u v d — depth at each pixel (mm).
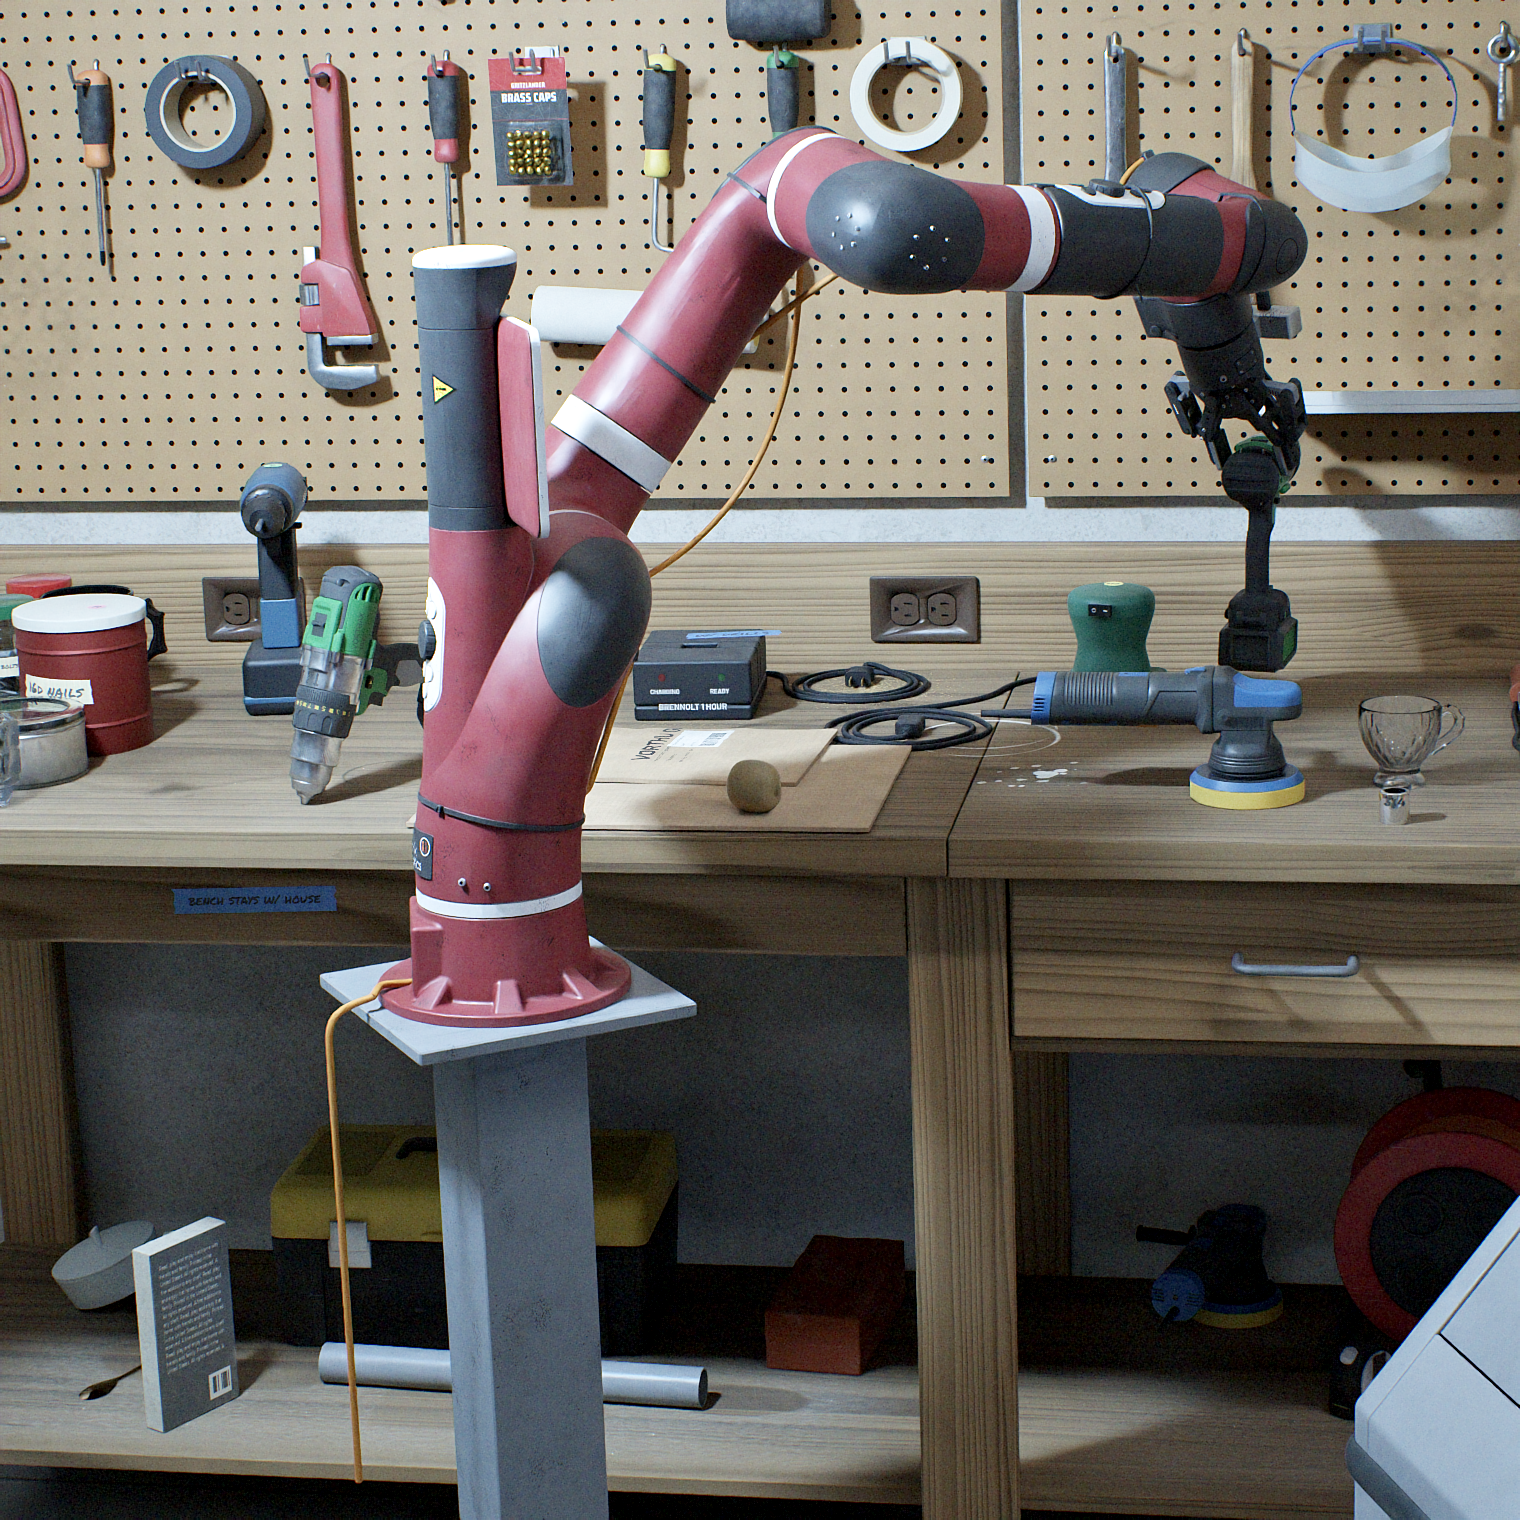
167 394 3856
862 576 3755
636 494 3056
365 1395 3629
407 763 3453
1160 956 3168
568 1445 3025
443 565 2845
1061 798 3241
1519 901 3101
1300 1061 3852
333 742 3296
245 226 3795
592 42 3684
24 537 3950
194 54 3758
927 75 3635
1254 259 3113
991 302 3681
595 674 2846
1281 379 3651
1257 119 3590
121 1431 3565
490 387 2806
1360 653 3687
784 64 3622
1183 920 3156
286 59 3742
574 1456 3030
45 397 3880
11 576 3917
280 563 3671
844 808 3210
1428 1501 2432
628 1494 3925
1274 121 3588
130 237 3819
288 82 3748
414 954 2899
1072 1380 3603
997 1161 3242
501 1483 3004
